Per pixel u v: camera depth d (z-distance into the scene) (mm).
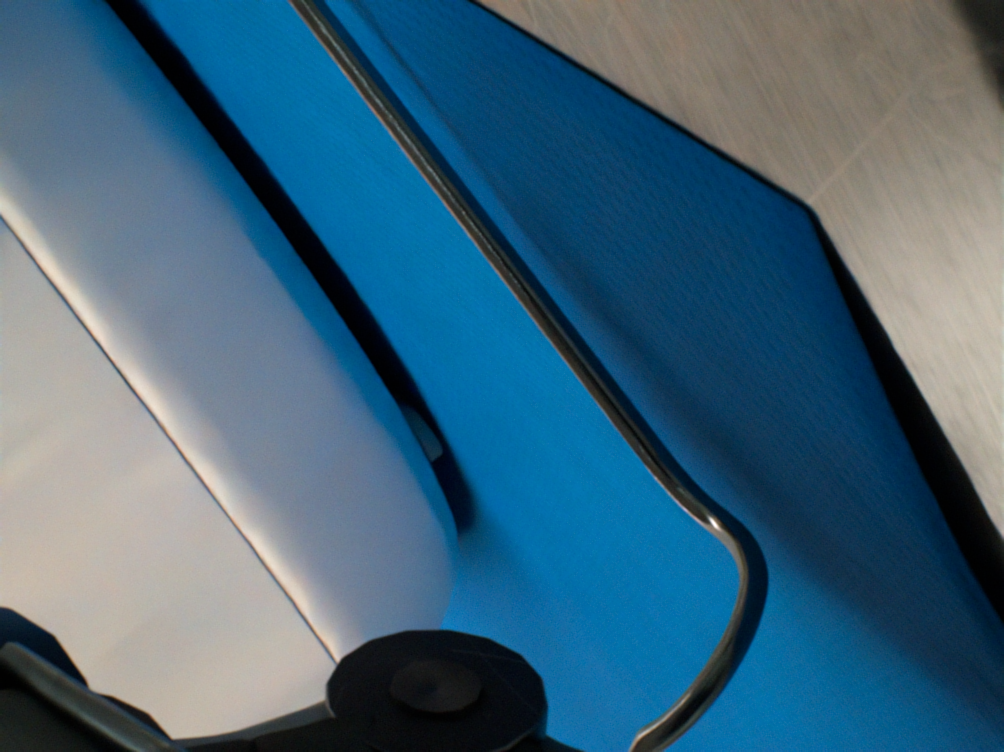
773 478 222
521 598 439
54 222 326
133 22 368
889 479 190
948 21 130
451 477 408
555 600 394
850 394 185
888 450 186
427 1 216
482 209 235
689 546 283
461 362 326
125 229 332
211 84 343
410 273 310
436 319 318
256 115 327
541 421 307
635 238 207
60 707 140
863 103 149
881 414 182
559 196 219
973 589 191
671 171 188
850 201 162
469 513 419
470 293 288
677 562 295
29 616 335
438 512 384
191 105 376
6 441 327
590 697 455
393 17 229
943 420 177
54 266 326
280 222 380
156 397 332
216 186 343
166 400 333
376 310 358
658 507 282
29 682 141
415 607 383
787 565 246
